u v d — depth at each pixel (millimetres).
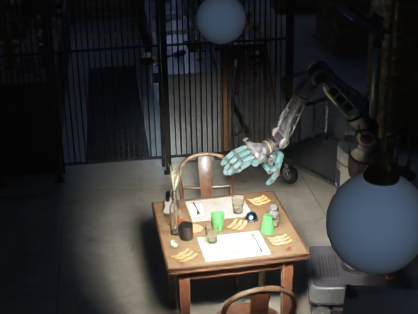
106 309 4908
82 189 6575
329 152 6492
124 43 11039
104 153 7288
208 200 4711
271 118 8078
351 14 4046
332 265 4833
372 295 3526
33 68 6290
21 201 6377
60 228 5932
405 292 3537
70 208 6247
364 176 1845
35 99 6615
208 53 7297
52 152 6839
